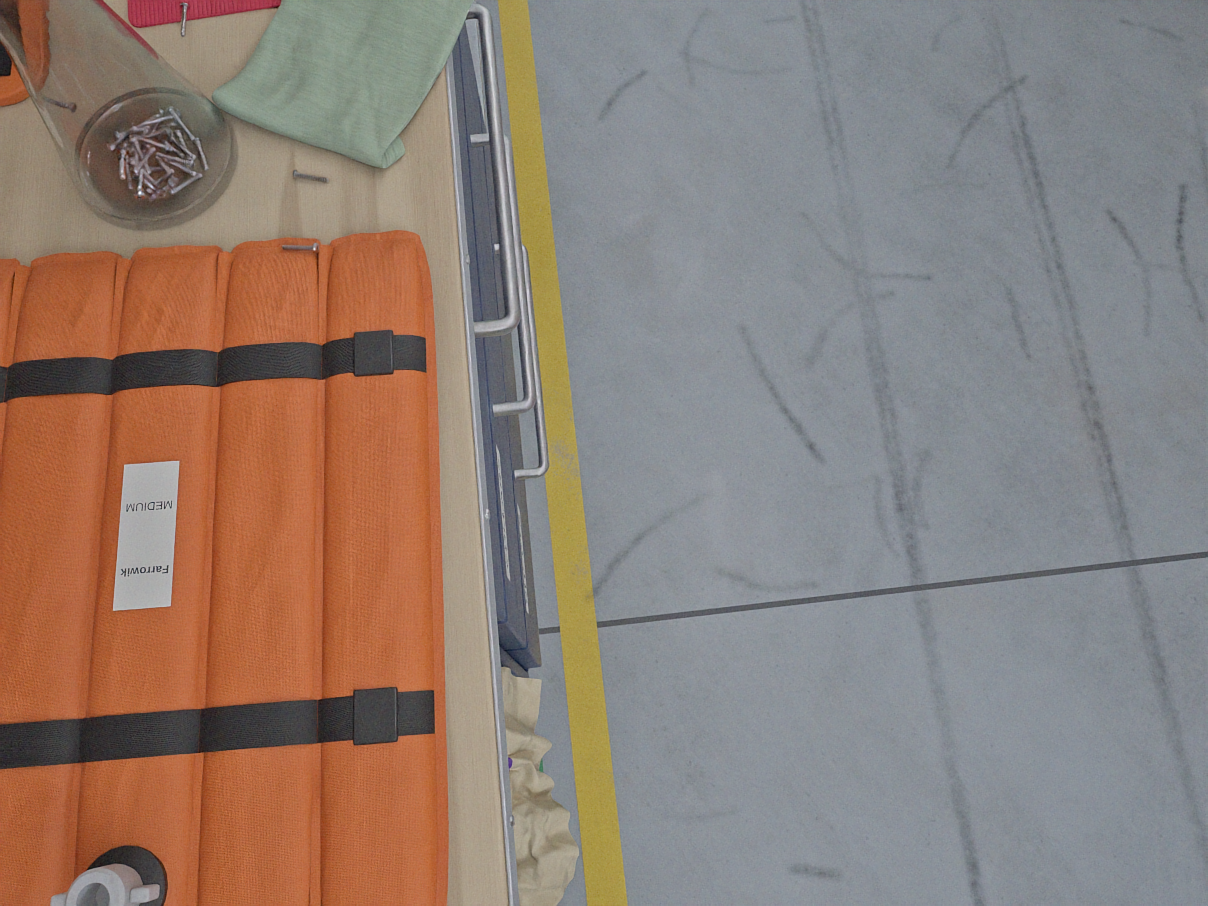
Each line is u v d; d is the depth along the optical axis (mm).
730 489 1595
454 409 679
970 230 1747
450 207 730
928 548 1565
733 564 1556
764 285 1711
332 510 633
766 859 1420
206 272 692
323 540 633
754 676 1501
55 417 652
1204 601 1540
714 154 1795
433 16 769
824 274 1718
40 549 623
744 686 1497
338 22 772
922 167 1788
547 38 1875
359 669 599
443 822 586
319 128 732
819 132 1810
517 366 1661
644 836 1429
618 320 1689
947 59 1863
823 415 1636
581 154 1794
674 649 1514
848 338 1680
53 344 670
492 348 1075
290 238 708
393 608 611
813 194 1769
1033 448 1619
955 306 1700
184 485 637
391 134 729
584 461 1609
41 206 729
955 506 1587
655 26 1885
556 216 1753
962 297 1705
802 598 1539
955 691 1496
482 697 619
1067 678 1502
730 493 1593
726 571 1552
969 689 1497
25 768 583
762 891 1407
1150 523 1579
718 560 1558
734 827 1434
